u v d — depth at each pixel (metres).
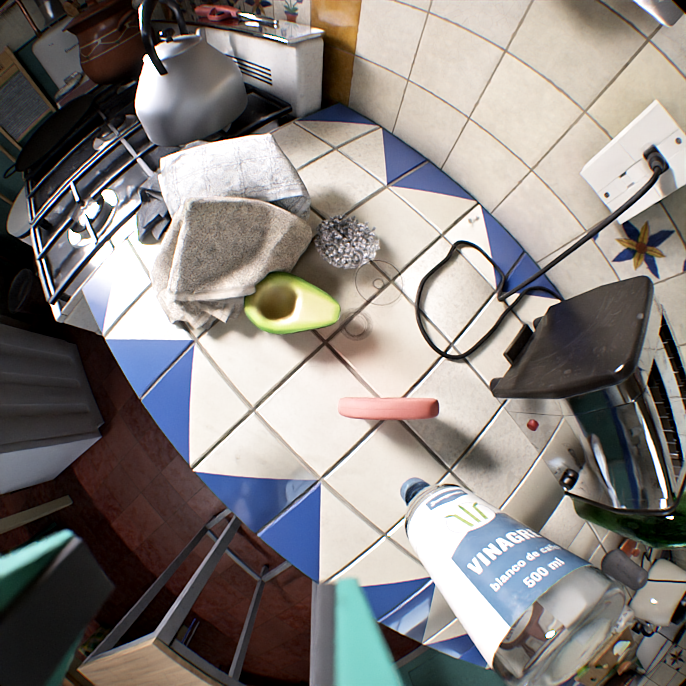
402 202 0.324
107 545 0.910
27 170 0.294
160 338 0.272
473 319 0.307
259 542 1.021
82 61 0.215
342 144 0.339
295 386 0.276
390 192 0.326
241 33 0.222
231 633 0.888
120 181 0.326
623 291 0.161
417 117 0.292
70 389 0.902
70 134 0.308
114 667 0.139
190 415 0.261
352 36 0.224
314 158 0.328
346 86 0.317
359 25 0.201
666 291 0.165
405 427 0.280
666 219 0.125
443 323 0.300
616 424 0.139
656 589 0.186
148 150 0.303
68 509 0.912
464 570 0.099
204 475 0.252
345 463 0.267
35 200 0.309
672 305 0.164
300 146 0.331
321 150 0.332
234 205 0.227
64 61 0.339
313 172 0.323
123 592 0.855
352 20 0.198
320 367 0.281
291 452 0.267
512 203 0.292
